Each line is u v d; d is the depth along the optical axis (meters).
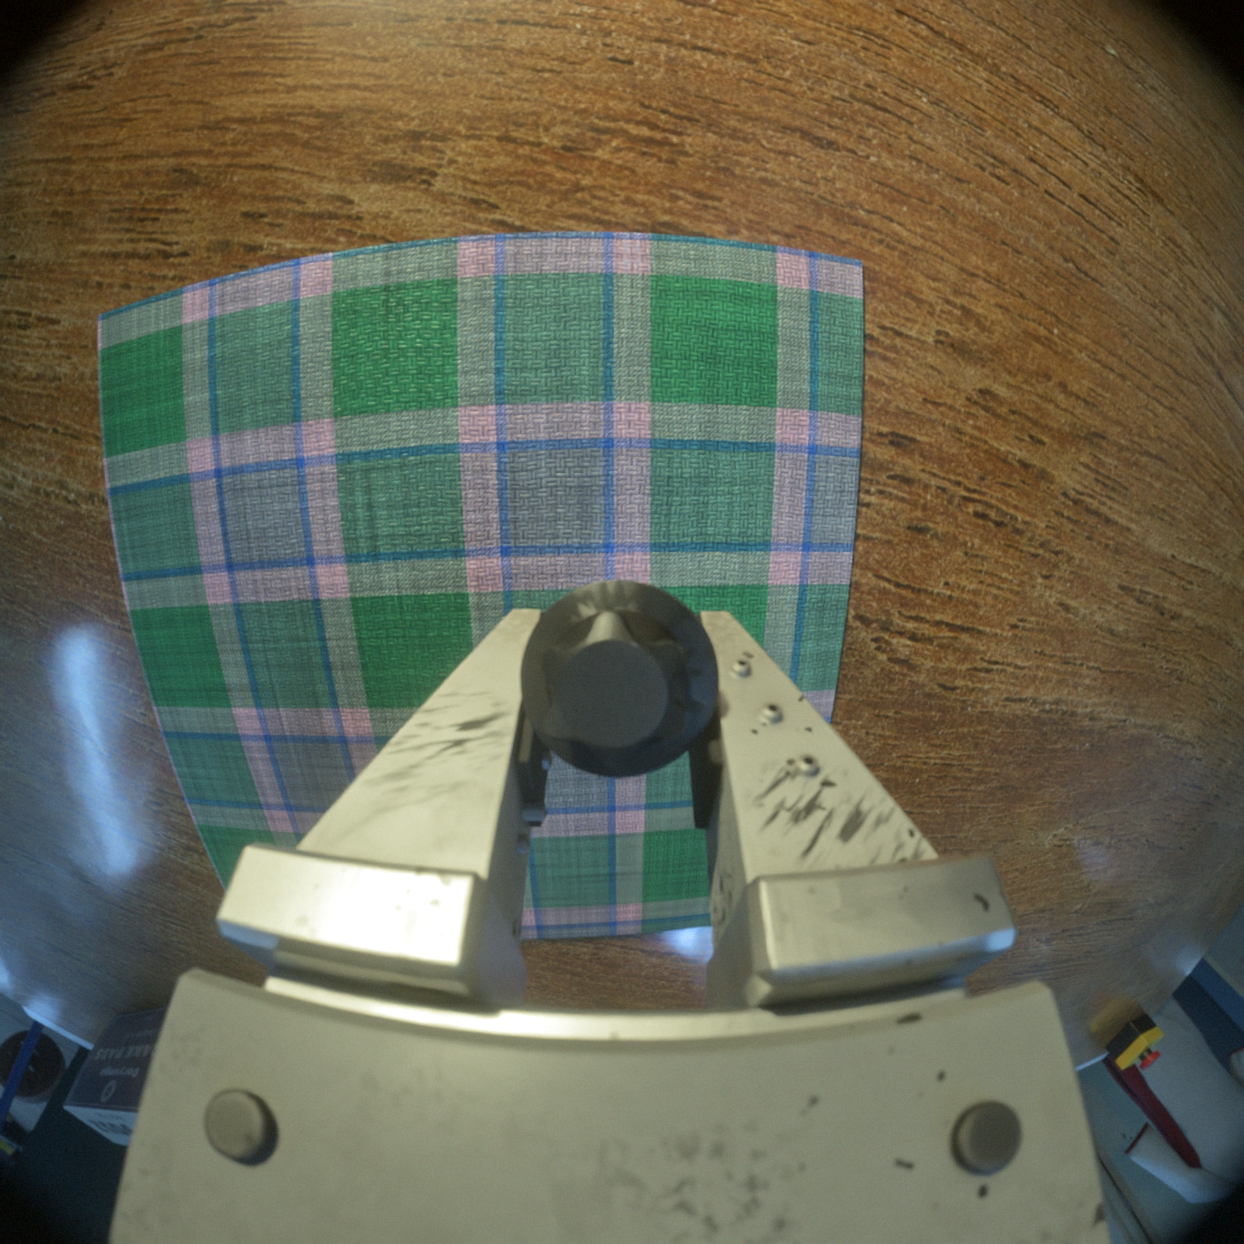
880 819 0.060
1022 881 0.309
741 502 0.206
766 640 0.226
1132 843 0.323
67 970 0.273
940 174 0.166
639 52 0.144
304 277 0.162
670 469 0.200
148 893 0.247
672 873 0.262
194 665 0.205
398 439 0.187
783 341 0.187
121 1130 0.199
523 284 0.173
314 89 0.134
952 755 0.260
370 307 0.169
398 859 0.056
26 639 0.190
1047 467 0.213
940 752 0.258
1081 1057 0.517
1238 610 0.261
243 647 0.205
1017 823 0.286
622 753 0.061
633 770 0.073
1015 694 0.252
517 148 0.155
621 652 0.061
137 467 0.175
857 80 0.150
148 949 0.264
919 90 0.151
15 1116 2.041
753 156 0.163
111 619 0.195
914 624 0.232
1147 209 0.167
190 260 0.152
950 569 0.225
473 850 0.057
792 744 0.070
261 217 0.151
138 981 0.276
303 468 0.186
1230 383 0.203
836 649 0.230
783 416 0.197
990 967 0.344
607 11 0.135
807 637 0.227
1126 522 0.227
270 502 0.188
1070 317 0.189
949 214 0.172
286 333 0.168
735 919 0.054
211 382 0.169
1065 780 0.281
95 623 0.194
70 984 0.279
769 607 0.221
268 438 0.180
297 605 0.202
